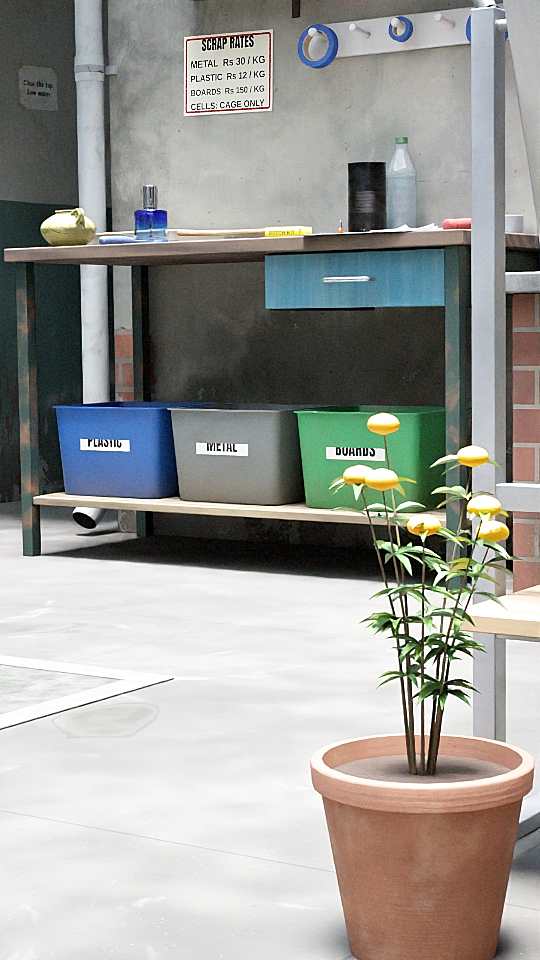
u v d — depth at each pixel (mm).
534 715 2804
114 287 5274
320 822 2221
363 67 4755
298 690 3016
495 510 1676
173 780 2434
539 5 1976
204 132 5053
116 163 5233
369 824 1680
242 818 2244
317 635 3540
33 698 2970
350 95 4784
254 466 4479
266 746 2622
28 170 6294
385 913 1696
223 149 5022
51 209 6404
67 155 6467
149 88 5146
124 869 2041
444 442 4349
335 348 4872
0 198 6178
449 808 1650
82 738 2688
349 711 2849
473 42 2030
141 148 5179
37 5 6301
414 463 4240
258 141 4956
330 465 4355
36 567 4583
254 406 4814
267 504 4474
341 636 3526
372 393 4820
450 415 4068
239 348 5046
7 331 6233
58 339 6463
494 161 2028
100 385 5239
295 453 4511
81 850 2116
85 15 5143
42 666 3228
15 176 6238
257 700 2941
